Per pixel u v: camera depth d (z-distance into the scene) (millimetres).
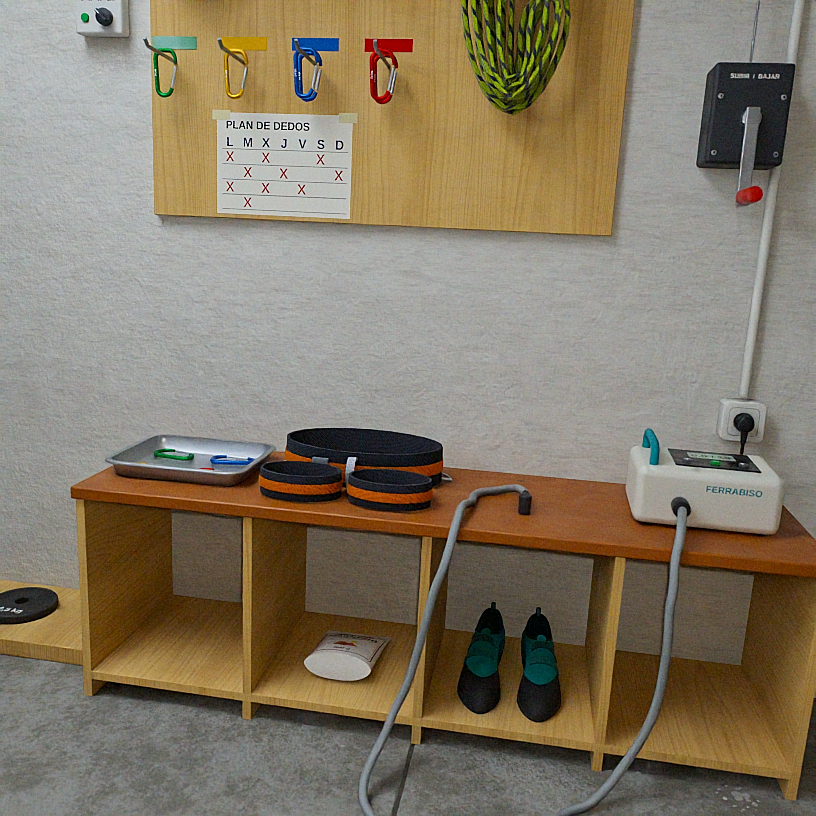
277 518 1450
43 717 1536
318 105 1639
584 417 1698
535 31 1542
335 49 1610
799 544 1395
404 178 1641
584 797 1388
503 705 1552
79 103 1741
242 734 1514
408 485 1440
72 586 2001
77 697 1606
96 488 1505
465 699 1539
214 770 1410
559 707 1539
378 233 1691
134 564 1743
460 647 1766
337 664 1595
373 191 1657
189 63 1666
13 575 2024
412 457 1572
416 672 1479
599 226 1596
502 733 1475
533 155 1589
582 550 1366
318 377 1779
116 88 1721
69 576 1997
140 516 1752
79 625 1814
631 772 1461
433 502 1522
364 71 1610
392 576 1849
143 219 1771
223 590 1932
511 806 1357
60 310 1851
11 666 1706
